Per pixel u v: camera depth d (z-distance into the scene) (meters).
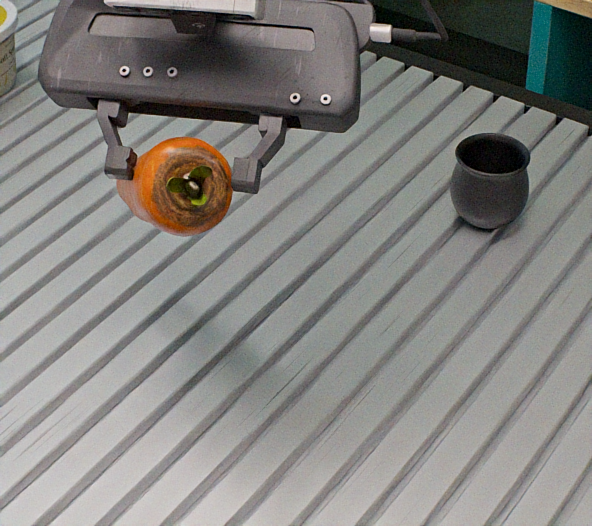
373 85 1.167
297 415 0.821
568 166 1.047
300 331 0.897
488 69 2.494
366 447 0.806
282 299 0.931
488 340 0.873
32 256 0.983
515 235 0.971
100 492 0.771
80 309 0.917
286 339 0.884
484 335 0.878
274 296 0.921
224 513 0.755
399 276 0.935
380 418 0.816
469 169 0.933
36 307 0.920
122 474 0.783
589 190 1.037
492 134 0.972
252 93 0.656
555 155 1.061
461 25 2.475
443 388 0.836
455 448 0.791
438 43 2.543
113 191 1.046
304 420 0.817
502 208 0.945
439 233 0.976
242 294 0.924
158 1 0.615
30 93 1.183
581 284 0.919
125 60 0.670
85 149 1.101
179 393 0.849
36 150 1.098
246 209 1.012
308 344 0.877
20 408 0.834
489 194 0.938
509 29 2.397
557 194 1.014
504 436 0.799
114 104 0.673
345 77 0.651
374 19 0.674
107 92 0.668
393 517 0.747
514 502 0.766
